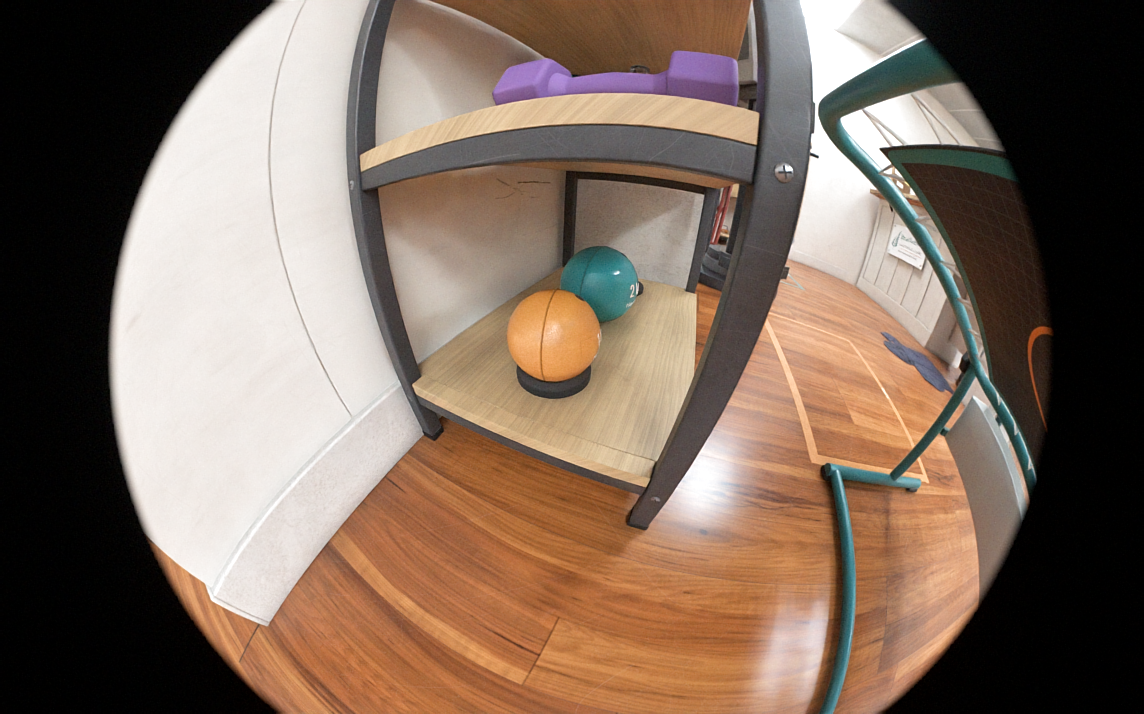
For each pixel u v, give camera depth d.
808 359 0.648
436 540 0.260
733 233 0.925
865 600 0.129
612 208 0.656
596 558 0.266
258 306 0.132
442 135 0.129
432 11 0.112
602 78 0.130
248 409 0.130
